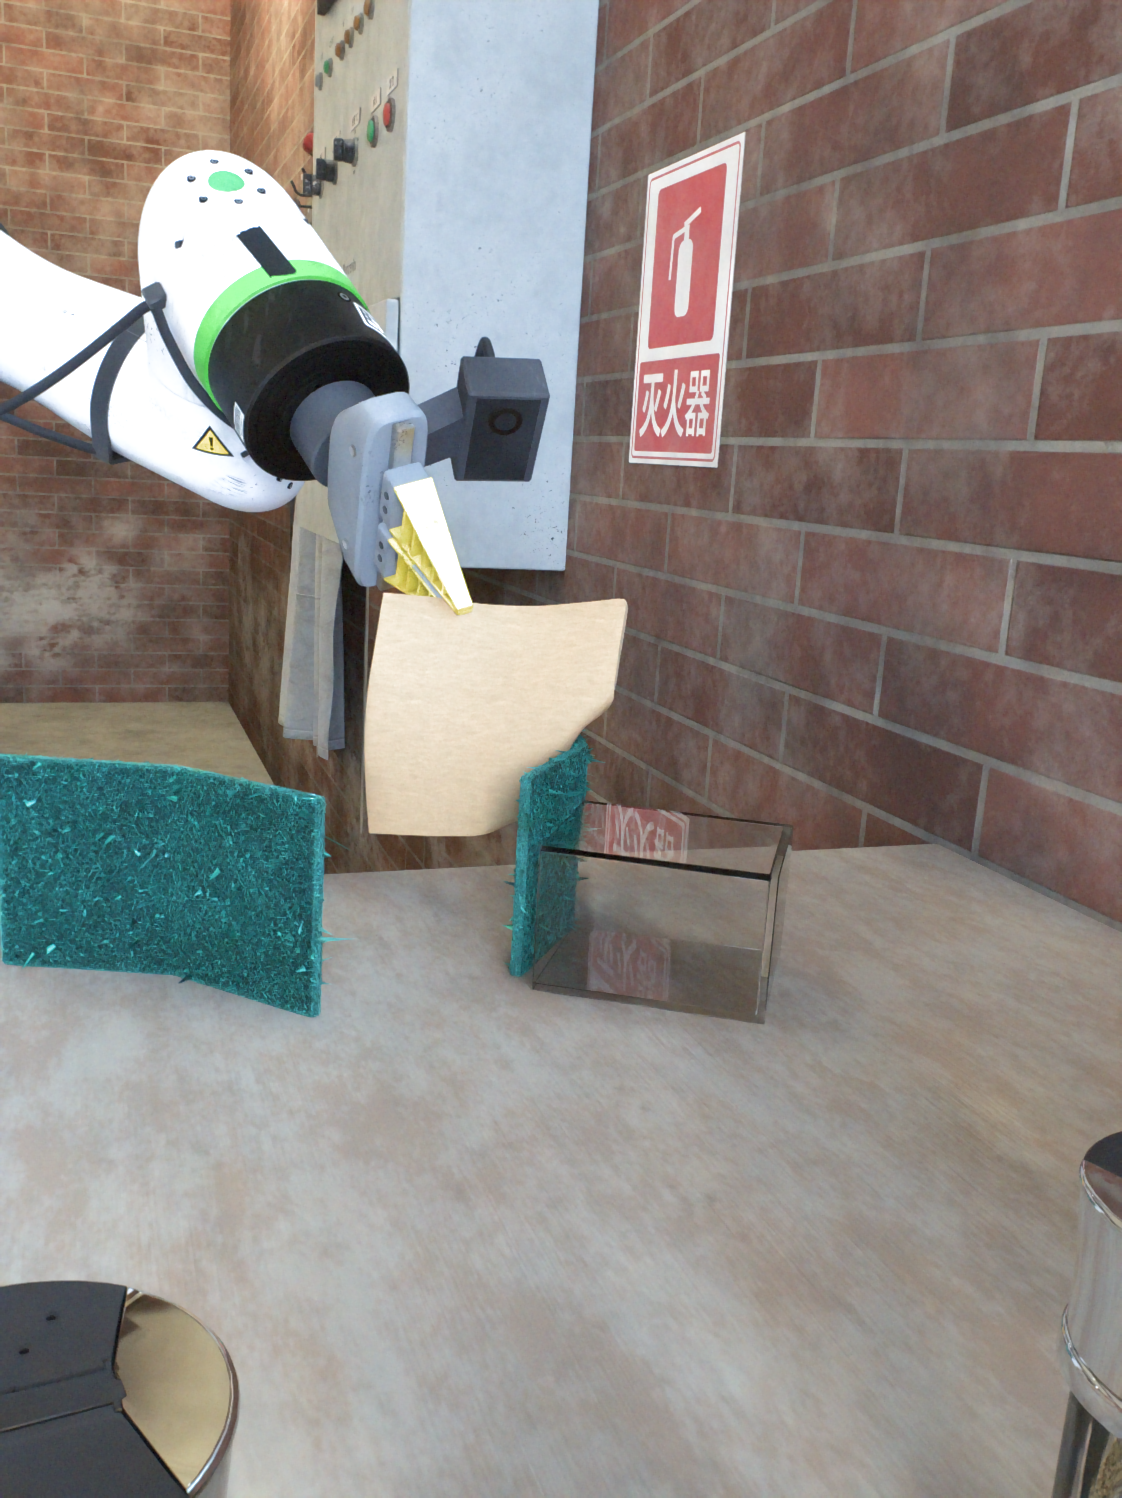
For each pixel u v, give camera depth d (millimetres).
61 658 4820
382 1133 441
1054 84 742
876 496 916
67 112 4430
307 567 2678
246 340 699
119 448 885
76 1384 154
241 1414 310
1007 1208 418
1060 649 747
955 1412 325
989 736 807
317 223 1845
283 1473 293
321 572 2635
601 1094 477
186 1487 140
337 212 1703
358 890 681
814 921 677
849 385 945
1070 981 616
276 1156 422
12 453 4610
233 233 724
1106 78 705
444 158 1359
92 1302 169
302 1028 516
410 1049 504
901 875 765
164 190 748
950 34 829
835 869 769
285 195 772
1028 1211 418
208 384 737
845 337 949
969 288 816
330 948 600
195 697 5016
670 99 1218
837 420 961
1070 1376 215
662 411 1244
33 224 4471
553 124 1388
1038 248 757
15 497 4645
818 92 977
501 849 1763
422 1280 364
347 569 2743
